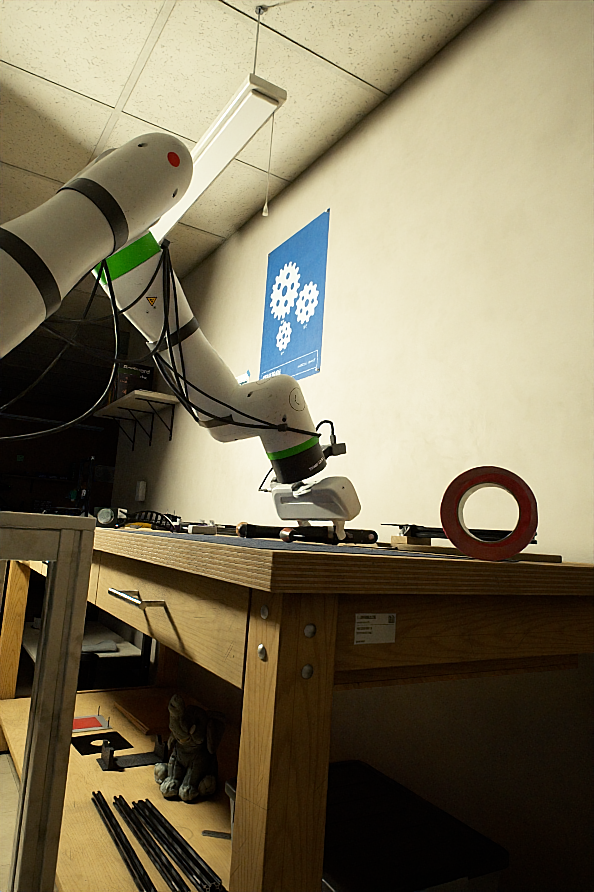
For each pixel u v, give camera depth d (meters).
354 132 2.079
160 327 1.065
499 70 1.524
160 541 0.845
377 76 1.854
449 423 1.511
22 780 0.692
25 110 2.122
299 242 2.315
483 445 1.408
